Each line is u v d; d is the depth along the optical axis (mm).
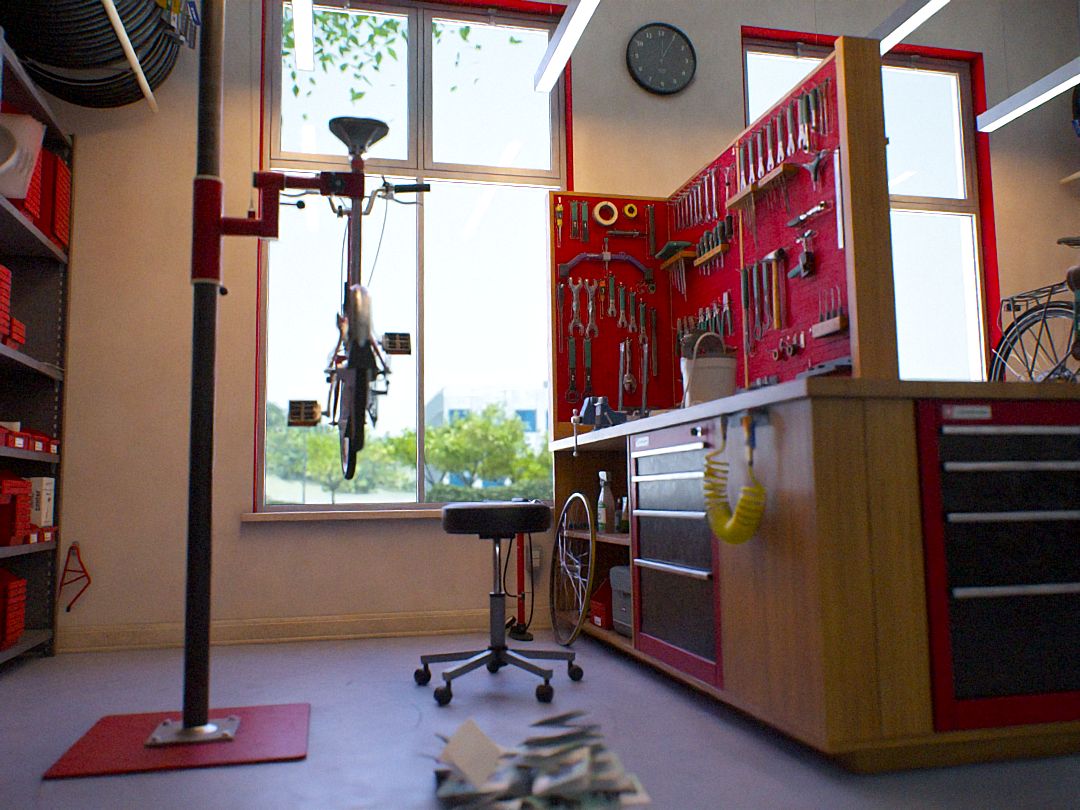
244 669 3301
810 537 1969
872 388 1988
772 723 2129
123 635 3774
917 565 1990
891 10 5010
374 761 2123
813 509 1958
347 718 2542
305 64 3981
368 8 4428
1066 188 5155
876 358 2774
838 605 1936
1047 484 2102
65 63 3410
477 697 2782
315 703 2734
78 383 3850
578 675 3001
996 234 5011
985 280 5073
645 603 3010
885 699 1938
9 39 3338
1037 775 1945
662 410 3338
